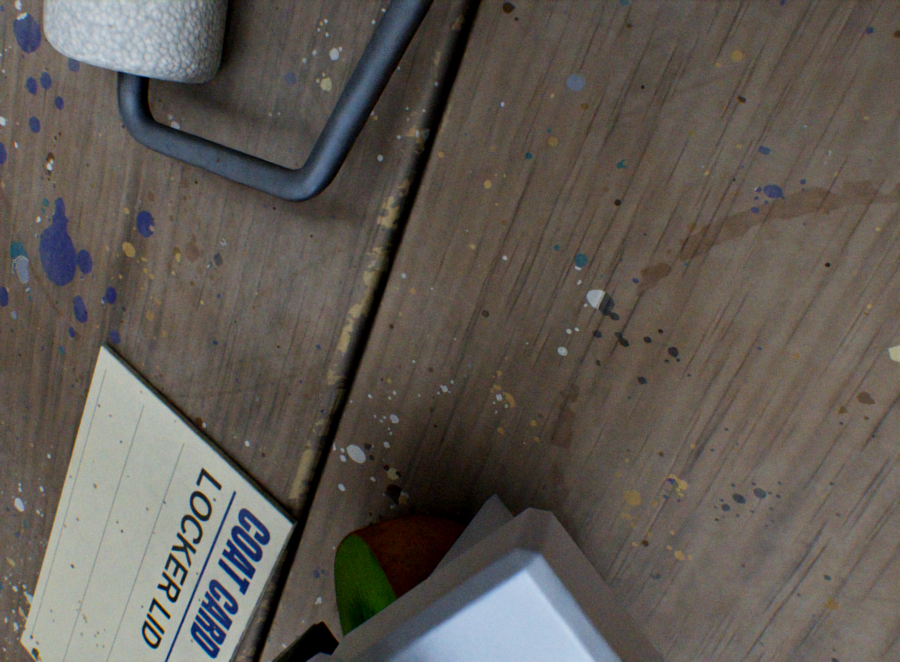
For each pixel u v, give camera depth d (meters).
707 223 0.111
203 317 0.172
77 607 0.220
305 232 0.152
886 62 0.096
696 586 0.122
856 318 0.103
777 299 0.108
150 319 0.182
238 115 0.155
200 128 0.162
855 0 0.097
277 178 0.129
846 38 0.098
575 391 0.127
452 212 0.133
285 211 0.153
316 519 0.165
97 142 0.181
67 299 0.199
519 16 0.120
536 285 0.127
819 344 0.106
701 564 0.121
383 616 0.069
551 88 0.120
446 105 0.132
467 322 0.136
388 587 0.111
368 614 0.125
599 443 0.126
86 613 0.218
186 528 0.186
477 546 0.067
